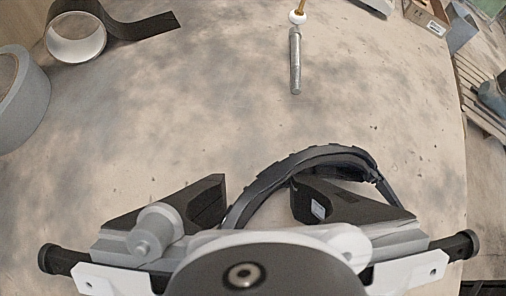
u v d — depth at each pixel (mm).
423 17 356
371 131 236
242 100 224
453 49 1714
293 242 50
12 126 141
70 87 196
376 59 292
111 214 157
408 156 231
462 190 227
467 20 1648
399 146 235
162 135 194
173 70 226
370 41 308
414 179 220
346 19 322
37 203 144
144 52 230
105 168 172
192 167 187
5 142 141
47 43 167
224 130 207
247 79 236
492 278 1053
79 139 176
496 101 1442
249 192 138
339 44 289
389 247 70
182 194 116
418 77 297
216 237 58
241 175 192
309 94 242
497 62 2446
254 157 201
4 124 132
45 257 61
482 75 1879
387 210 91
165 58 231
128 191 168
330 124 230
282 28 282
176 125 200
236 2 293
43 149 164
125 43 231
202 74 229
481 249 1140
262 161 200
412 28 361
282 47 266
